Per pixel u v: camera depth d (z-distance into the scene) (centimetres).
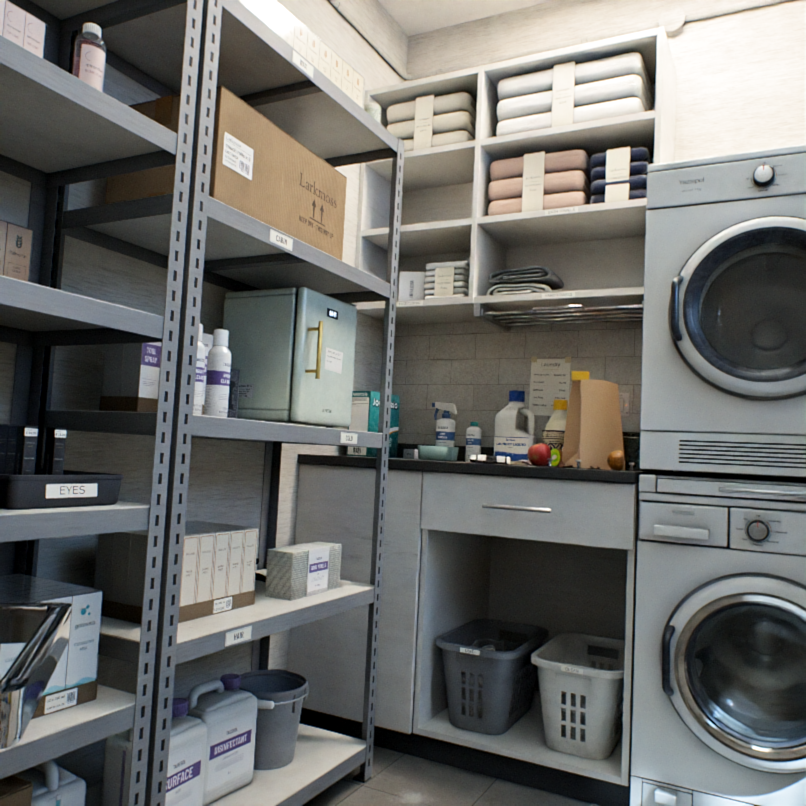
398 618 222.5
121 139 139.0
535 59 248.0
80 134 137.6
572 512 201.0
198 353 151.7
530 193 247.8
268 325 192.5
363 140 215.7
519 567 266.3
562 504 202.4
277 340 190.7
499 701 214.8
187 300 139.6
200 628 150.0
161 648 134.9
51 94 122.1
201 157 142.4
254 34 163.1
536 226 252.7
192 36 139.9
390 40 297.4
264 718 183.6
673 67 249.9
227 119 156.6
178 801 151.1
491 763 210.5
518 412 262.1
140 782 130.7
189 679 200.3
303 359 187.8
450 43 301.5
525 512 207.1
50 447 122.9
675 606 186.8
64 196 158.9
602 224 247.1
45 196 158.8
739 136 246.8
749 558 180.0
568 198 242.1
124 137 138.0
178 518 138.1
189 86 139.3
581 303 243.0
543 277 244.4
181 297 140.2
